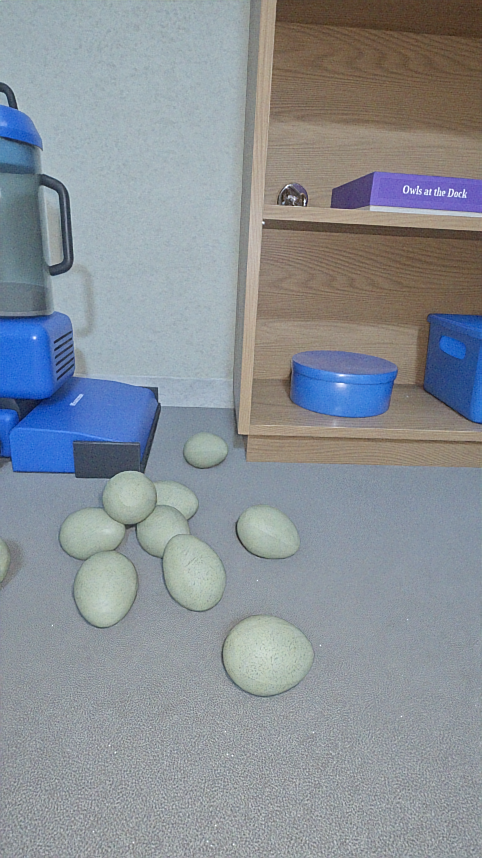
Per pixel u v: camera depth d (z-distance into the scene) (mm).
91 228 867
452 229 625
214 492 656
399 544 559
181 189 848
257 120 556
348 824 280
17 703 343
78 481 667
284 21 738
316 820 281
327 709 350
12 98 607
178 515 501
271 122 796
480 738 335
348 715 347
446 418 787
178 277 908
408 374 985
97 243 878
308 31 748
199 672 375
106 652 389
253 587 474
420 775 309
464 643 418
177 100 794
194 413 969
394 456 766
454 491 696
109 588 393
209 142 820
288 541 495
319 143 811
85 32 753
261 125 558
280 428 716
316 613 444
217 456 694
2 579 435
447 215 617
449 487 707
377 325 941
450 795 298
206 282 913
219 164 834
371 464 770
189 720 337
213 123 809
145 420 789
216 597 420
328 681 374
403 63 770
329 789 298
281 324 932
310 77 773
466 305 932
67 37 754
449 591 483
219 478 698
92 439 660
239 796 291
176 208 860
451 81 783
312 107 789
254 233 605
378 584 488
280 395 866
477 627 437
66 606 436
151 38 759
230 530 569
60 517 577
